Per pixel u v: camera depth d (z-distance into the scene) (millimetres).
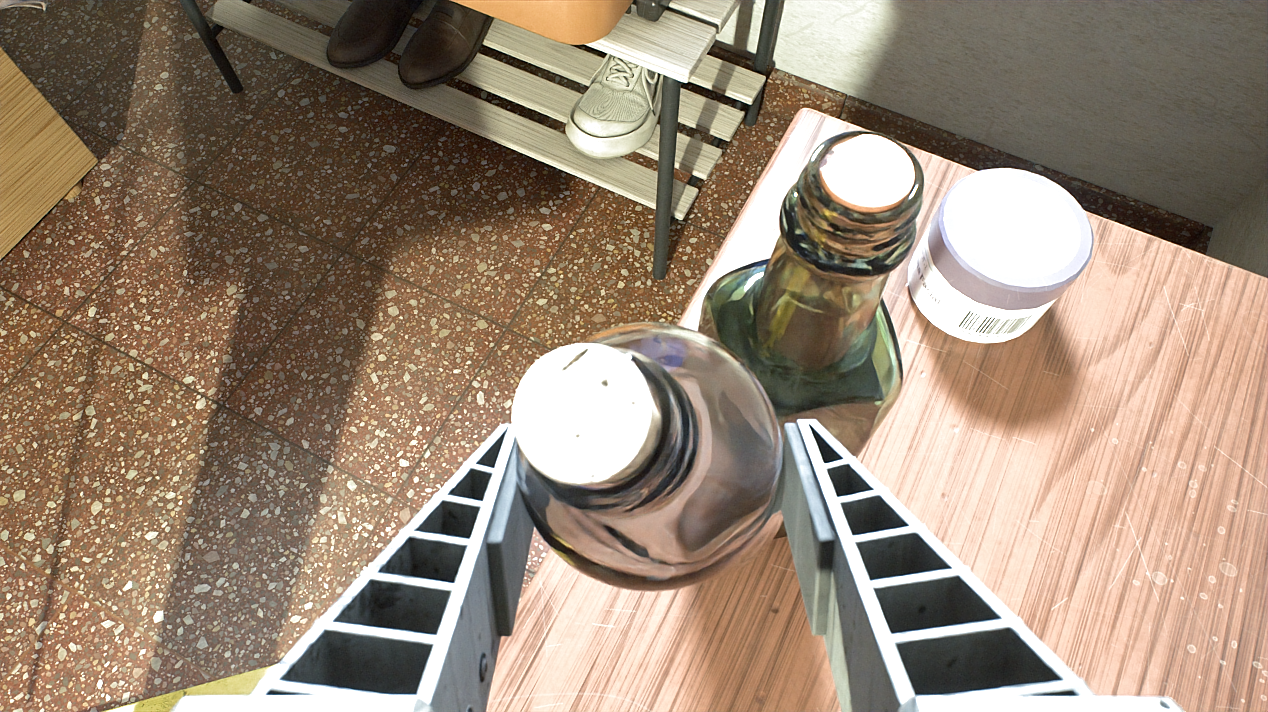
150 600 1133
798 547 128
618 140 1231
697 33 933
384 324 1308
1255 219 1128
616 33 934
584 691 322
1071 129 1235
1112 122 1196
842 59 1326
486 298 1326
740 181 1416
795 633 330
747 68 1419
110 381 1273
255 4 1607
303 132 1473
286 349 1292
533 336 1296
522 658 328
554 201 1404
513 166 1436
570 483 88
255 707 80
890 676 86
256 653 1102
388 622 106
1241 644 327
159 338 1303
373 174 1433
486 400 1251
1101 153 1245
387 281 1342
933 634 91
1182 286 395
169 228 1390
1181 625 330
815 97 1400
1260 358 378
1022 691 83
